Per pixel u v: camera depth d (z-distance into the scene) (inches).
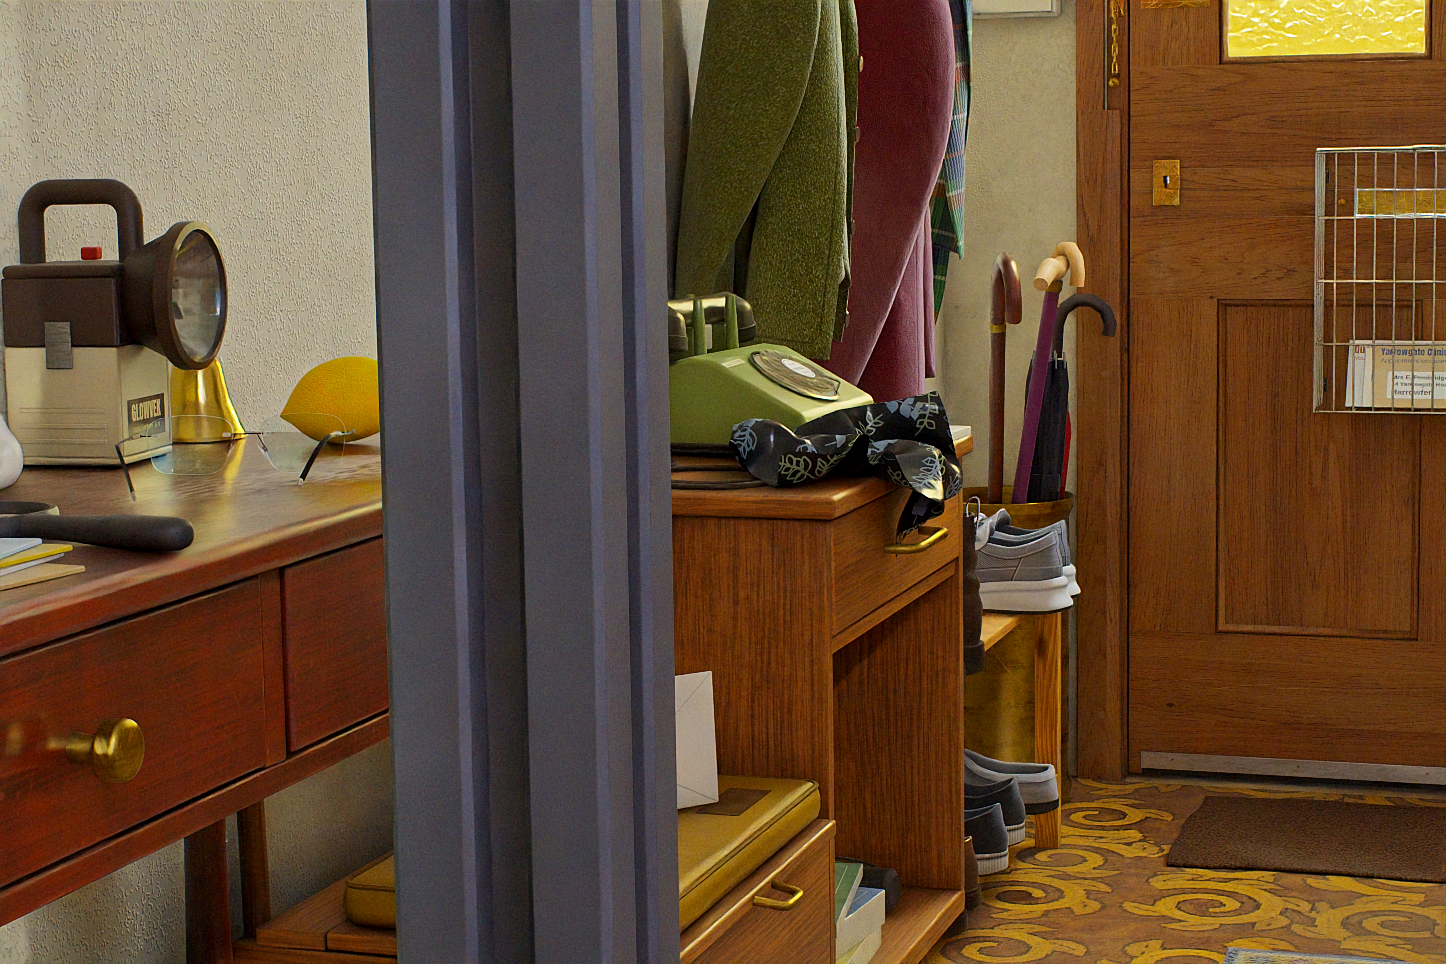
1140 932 132.39
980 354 164.46
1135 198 160.25
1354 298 152.35
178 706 52.37
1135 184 160.15
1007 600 137.03
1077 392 162.14
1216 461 160.72
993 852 127.18
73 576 49.30
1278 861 144.22
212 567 52.51
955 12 141.09
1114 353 161.24
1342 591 159.64
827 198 112.95
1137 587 163.10
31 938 70.29
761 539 90.51
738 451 92.91
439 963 18.03
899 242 126.50
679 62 117.39
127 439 63.20
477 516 17.85
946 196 143.62
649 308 18.19
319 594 58.03
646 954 18.64
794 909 87.28
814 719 90.68
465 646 17.73
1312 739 160.78
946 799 109.77
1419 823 151.72
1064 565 140.83
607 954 17.69
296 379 83.85
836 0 114.03
